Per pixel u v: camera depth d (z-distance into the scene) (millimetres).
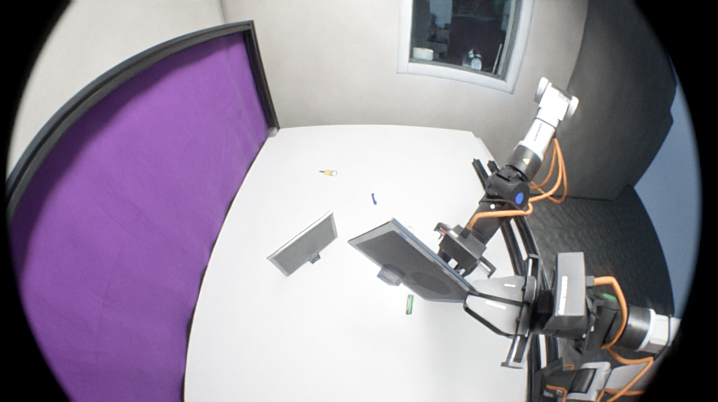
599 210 1296
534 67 583
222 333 360
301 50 713
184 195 405
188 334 476
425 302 415
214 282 448
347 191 641
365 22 605
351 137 838
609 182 1123
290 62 759
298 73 808
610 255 897
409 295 418
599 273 843
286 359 337
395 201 609
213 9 431
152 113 265
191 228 437
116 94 150
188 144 408
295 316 405
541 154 235
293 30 631
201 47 350
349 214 585
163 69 251
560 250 1110
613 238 1002
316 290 446
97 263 136
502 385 241
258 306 416
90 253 123
